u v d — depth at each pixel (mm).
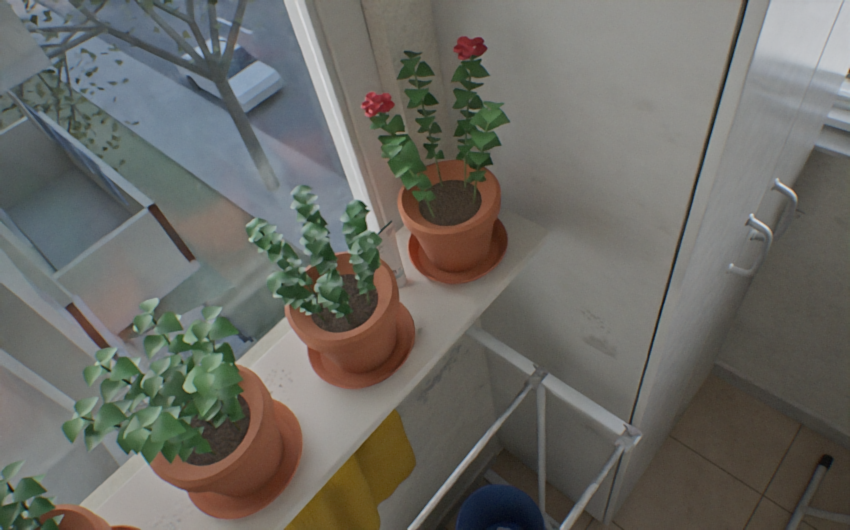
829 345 1513
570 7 589
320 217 665
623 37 570
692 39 523
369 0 672
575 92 658
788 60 610
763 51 516
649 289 802
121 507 691
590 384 1119
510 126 776
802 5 546
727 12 486
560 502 1757
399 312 787
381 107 660
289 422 713
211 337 548
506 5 644
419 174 755
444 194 785
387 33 695
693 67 540
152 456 490
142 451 492
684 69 547
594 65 616
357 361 705
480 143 660
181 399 554
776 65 579
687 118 580
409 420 1246
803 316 1509
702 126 575
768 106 641
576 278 909
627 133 646
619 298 865
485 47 657
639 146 646
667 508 1698
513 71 704
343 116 753
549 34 629
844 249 1300
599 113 655
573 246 858
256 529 648
